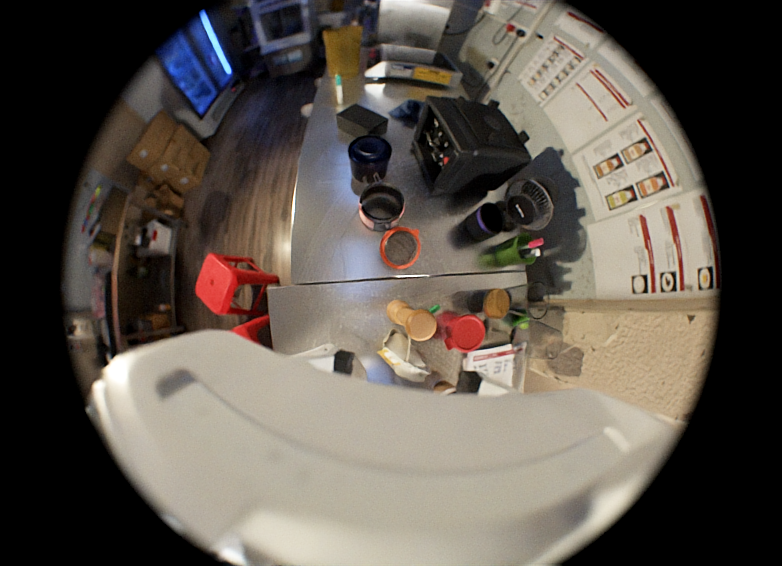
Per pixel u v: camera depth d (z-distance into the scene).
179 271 1.024
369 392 0.054
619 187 0.184
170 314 0.841
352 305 0.435
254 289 1.136
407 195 0.469
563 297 0.448
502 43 0.251
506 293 0.384
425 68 0.429
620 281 0.233
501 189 0.514
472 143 0.281
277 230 1.183
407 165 0.477
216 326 1.065
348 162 0.457
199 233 1.079
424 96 0.516
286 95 1.256
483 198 0.500
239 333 0.700
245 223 1.151
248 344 0.062
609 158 0.180
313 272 0.428
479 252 0.484
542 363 0.423
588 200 0.303
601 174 0.228
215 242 1.104
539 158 0.441
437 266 0.465
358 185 0.456
